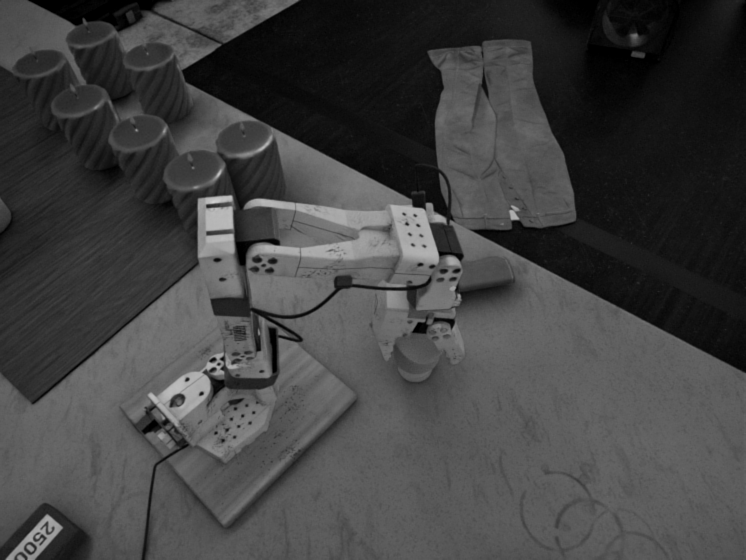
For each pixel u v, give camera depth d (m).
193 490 0.523
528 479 0.531
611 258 1.786
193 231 0.693
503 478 0.532
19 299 0.664
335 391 0.576
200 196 0.645
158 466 0.547
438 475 0.536
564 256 1.795
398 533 0.507
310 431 0.552
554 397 0.579
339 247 0.391
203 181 0.644
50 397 0.593
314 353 0.616
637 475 0.531
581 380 0.589
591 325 0.628
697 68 2.353
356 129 2.179
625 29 2.351
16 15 1.043
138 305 0.655
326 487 0.532
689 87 2.281
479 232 1.862
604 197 1.939
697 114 2.182
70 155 0.810
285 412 0.564
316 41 2.540
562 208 1.906
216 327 0.638
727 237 1.824
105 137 0.756
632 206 1.912
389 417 0.571
